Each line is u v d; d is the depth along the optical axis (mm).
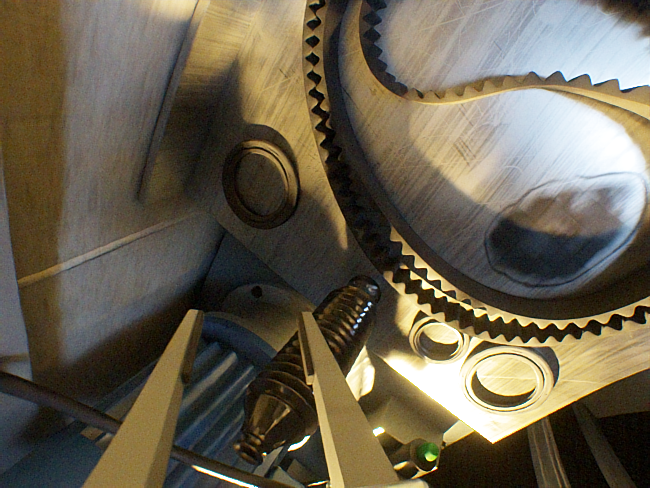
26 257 236
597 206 197
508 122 210
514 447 1211
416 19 214
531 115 201
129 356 552
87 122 215
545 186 211
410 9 213
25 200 207
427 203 255
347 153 241
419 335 286
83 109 205
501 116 211
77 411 214
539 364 243
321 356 94
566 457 1121
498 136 216
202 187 353
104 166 257
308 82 236
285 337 457
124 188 297
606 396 764
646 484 1028
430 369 299
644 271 189
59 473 222
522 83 173
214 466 237
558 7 174
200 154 340
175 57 246
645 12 161
